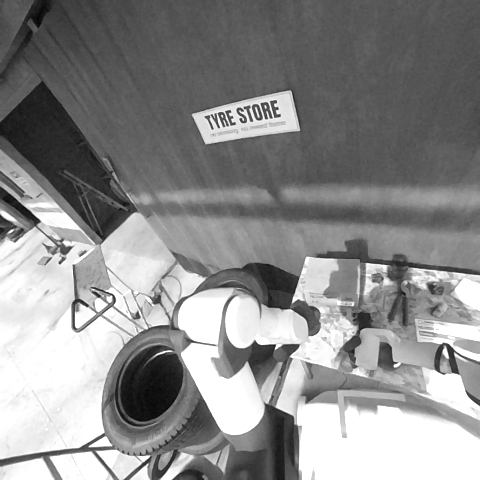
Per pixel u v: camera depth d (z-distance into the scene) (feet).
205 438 3.637
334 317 3.496
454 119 2.234
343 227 4.155
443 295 3.051
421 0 1.809
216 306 1.073
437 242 3.389
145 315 8.180
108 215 15.631
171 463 4.522
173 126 3.996
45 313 10.401
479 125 2.183
